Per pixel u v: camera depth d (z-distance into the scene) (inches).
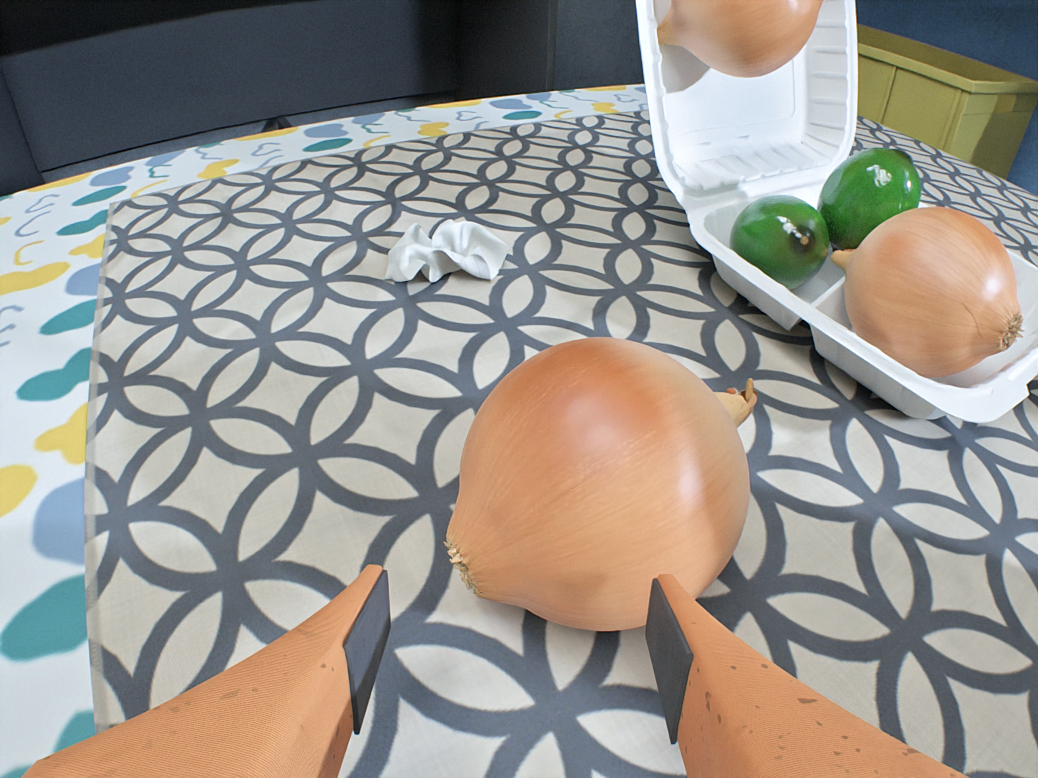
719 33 10.69
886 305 9.16
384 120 21.83
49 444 8.70
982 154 33.06
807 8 10.16
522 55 47.70
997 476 8.56
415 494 8.27
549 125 21.47
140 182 17.41
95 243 14.18
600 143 20.02
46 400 9.51
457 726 5.86
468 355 10.71
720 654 3.52
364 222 14.82
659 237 14.54
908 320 8.90
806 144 14.99
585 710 6.02
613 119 22.42
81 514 7.70
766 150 14.52
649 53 11.35
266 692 2.98
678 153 13.56
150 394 9.69
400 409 9.59
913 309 8.78
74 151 45.00
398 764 5.52
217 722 2.67
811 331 11.61
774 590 7.15
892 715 5.77
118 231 14.61
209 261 13.26
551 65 45.33
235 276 12.73
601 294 12.40
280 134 20.68
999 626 6.50
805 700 2.98
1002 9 34.64
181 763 2.34
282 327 11.26
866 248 9.74
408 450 8.91
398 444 9.00
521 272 13.01
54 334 11.05
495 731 5.83
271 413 9.43
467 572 5.78
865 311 9.64
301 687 3.09
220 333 11.08
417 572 7.32
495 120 21.92
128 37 42.20
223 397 9.69
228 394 9.75
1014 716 5.56
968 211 17.64
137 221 15.06
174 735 2.52
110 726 5.47
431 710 5.98
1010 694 5.78
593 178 17.43
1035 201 19.44
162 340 10.88
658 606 4.47
